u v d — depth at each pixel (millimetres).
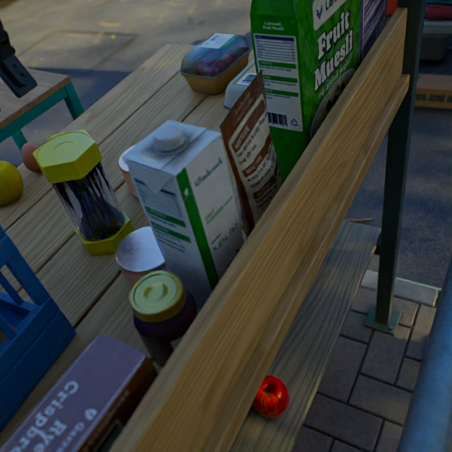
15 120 1036
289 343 1045
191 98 955
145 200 461
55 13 4208
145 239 591
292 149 649
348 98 629
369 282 1564
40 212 771
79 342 571
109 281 635
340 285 1132
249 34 3153
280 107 611
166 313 459
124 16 3835
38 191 815
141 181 442
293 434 904
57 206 774
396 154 1008
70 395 385
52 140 606
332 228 639
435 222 1699
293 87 580
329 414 1280
